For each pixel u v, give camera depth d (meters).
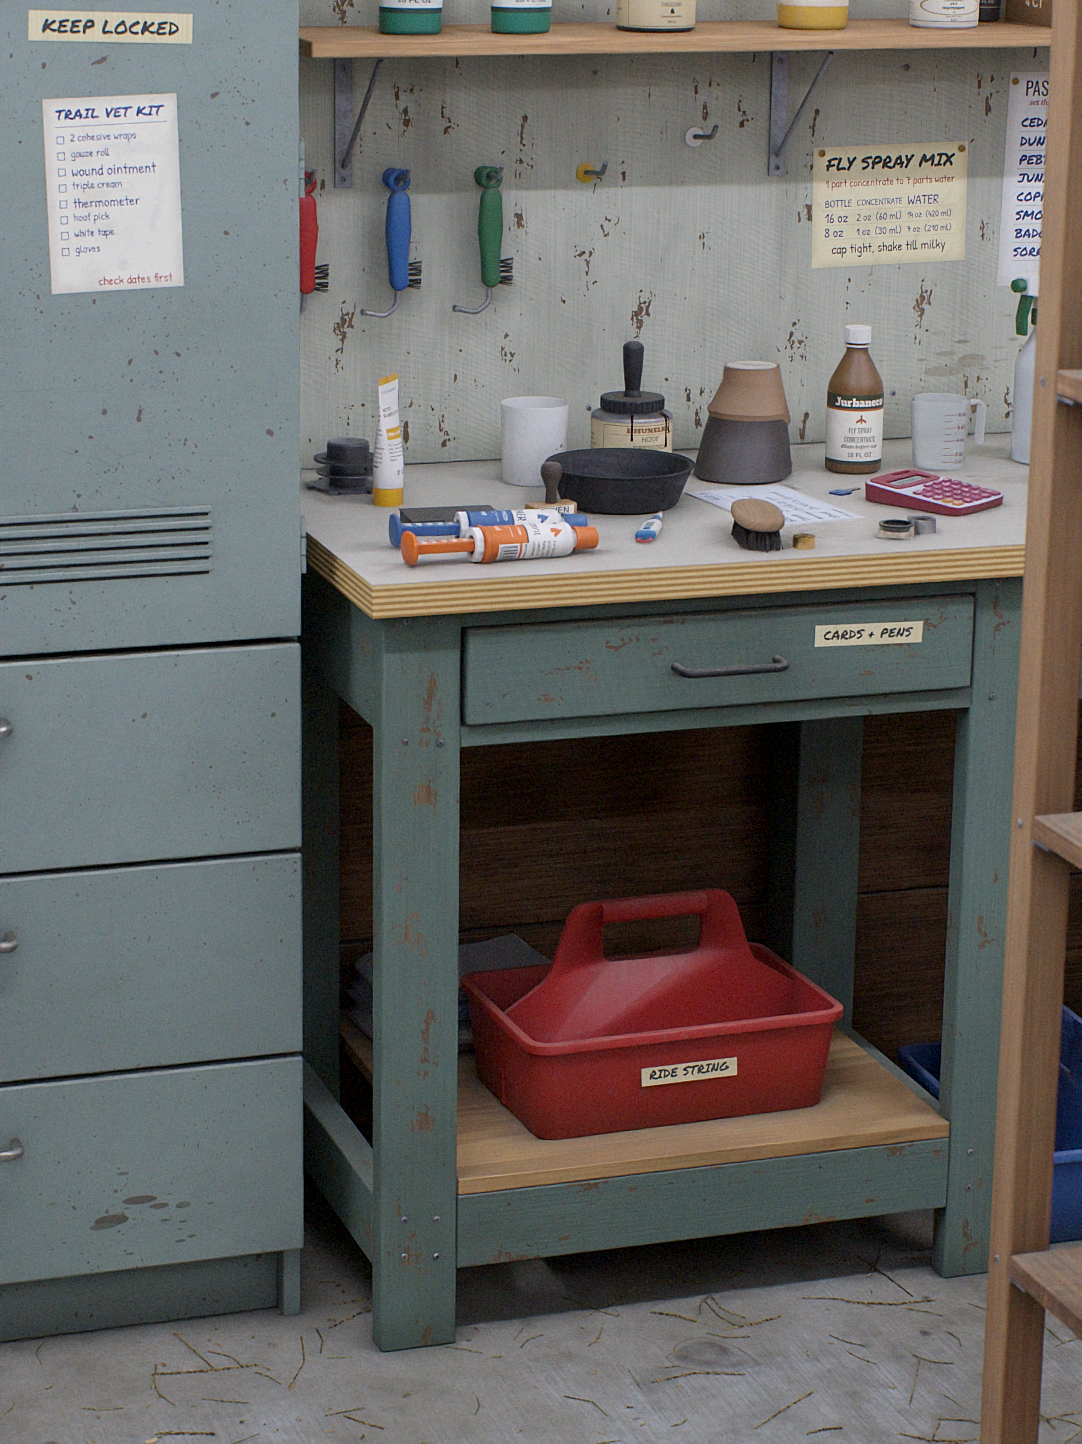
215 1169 4.071
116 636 3.871
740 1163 4.168
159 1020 4.002
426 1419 3.926
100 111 3.719
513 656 3.903
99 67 3.707
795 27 4.275
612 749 4.627
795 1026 4.234
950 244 4.571
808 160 4.481
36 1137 3.992
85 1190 4.027
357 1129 4.250
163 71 3.729
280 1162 4.095
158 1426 3.902
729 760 4.684
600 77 4.367
